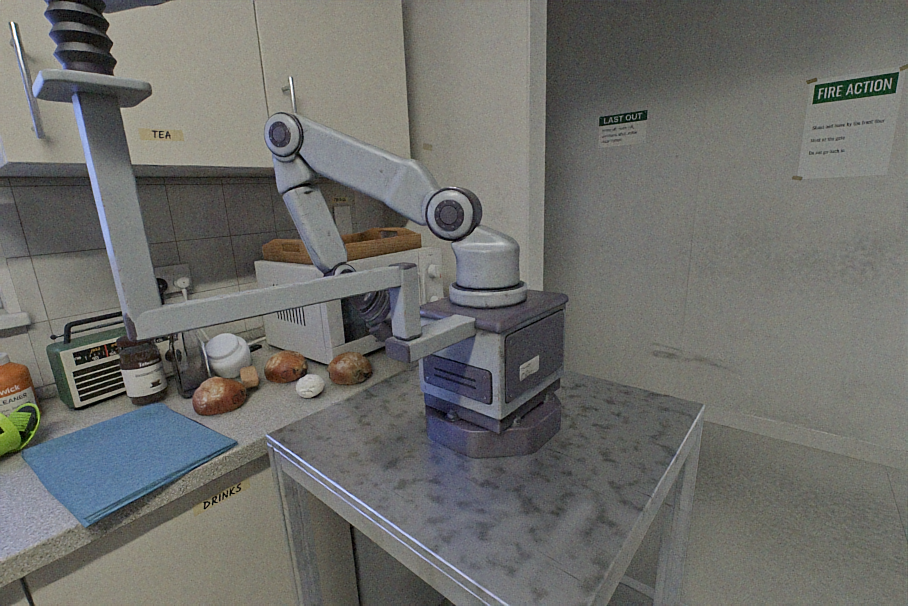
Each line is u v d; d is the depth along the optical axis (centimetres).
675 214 229.5
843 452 204.8
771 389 219.1
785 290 206.5
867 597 134.3
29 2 67.5
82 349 89.9
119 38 77.0
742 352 223.8
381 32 123.0
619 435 66.6
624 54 227.9
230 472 76.0
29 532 56.4
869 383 194.2
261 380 103.0
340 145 64.9
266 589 84.9
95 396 92.6
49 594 57.7
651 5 215.3
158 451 73.4
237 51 93.1
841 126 181.5
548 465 60.2
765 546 155.9
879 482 185.3
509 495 54.5
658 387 255.5
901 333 183.8
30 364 95.3
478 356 58.9
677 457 61.9
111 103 29.0
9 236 90.2
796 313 205.7
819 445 210.3
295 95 105.0
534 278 140.9
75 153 74.3
